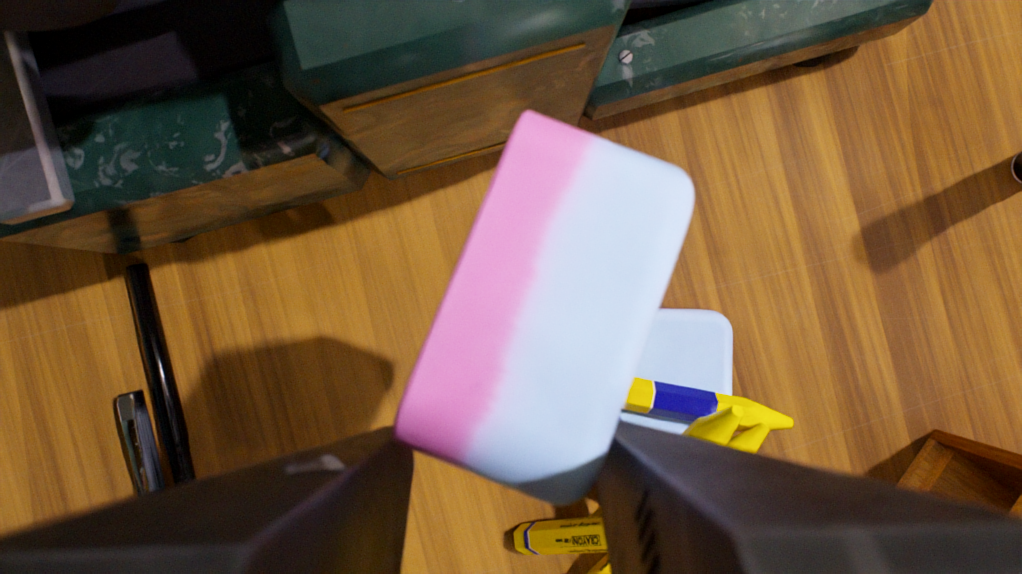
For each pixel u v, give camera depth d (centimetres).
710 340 28.7
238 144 22.1
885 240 32.0
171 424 30.8
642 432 12.1
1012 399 31.9
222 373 31.8
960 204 32.0
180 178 22.5
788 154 32.0
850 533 5.5
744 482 7.5
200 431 31.8
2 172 21.1
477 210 32.0
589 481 10.6
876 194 32.0
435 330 10.7
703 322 28.7
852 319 31.9
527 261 11.0
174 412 30.9
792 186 32.0
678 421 28.6
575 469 10.5
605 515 13.2
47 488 31.7
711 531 6.2
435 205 32.0
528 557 31.7
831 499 6.6
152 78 23.0
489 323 10.7
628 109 30.1
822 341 31.9
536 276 10.9
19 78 21.2
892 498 6.6
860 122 32.1
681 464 8.7
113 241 27.2
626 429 12.6
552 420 10.5
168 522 6.4
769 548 5.4
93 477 31.7
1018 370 31.9
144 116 22.2
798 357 31.9
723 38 27.5
